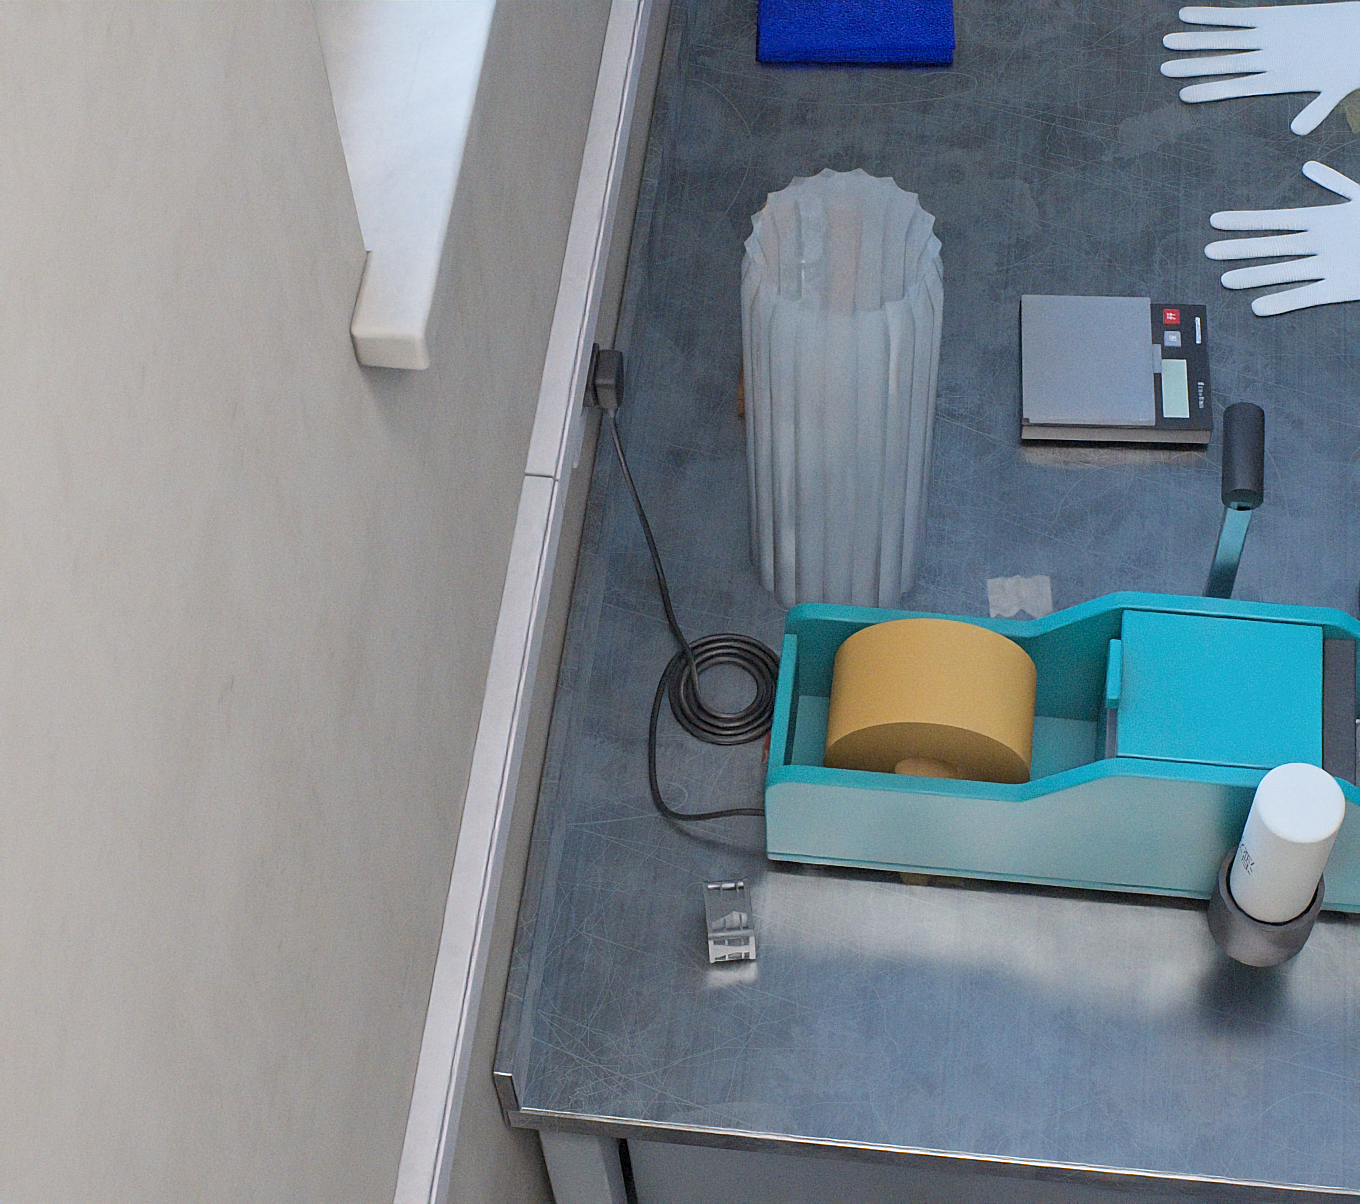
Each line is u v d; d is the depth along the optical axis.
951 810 1.600
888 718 1.575
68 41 0.699
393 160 1.090
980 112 2.002
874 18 2.038
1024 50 2.032
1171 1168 1.588
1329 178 1.954
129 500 0.788
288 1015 1.048
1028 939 1.665
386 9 1.132
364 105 1.105
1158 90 2.008
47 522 0.717
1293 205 1.949
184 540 0.849
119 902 0.812
